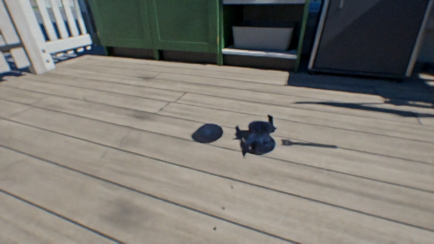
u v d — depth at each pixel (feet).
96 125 2.822
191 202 1.746
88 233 1.534
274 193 1.803
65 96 3.671
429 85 3.702
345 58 3.938
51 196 1.828
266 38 4.502
